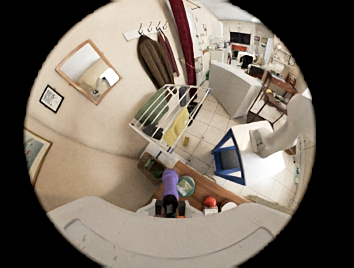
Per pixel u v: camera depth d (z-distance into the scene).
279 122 0.609
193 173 0.336
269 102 0.364
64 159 0.182
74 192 0.127
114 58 0.352
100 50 0.214
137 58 0.502
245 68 1.461
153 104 0.682
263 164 0.216
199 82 1.786
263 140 0.213
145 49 0.428
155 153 1.124
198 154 1.169
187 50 0.675
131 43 0.346
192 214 0.052
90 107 0.422
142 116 0.599
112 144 0.762
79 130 0.397
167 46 0.556
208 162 1.056
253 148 0.276
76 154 0.307
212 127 1.267
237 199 0.196
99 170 0.414
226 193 0.234
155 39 0.450
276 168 0.153
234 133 0.365
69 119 0.287
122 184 0.484
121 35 0.225
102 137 0.629
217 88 1.262
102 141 0.642
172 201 0.080
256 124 0.314
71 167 0.205
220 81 1.061
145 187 0.659
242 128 0.353
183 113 0.463
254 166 0.243
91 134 0.515
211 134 1.223
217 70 0.968
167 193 0.097
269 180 0.457
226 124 1.182
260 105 0.966
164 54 0.593
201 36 0.781
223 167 0.703
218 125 1.237
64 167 0.155
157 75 0.702
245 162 0.278
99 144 0.621
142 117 0.656
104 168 0.480
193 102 1.676
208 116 1.390
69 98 0.229
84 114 0.397
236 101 0.891
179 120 0.457
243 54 1.082
